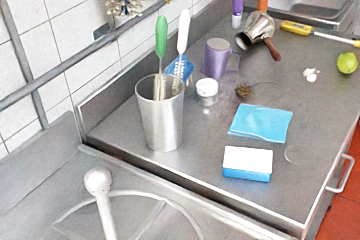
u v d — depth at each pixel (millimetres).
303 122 1102
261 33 1375
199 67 1335
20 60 852
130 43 1175
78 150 1126
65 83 1001
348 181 2098
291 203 892
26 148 933
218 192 933
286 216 866
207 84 1148
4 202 931
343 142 1037
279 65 1327
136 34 1187
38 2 863
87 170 1037
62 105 1016
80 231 896
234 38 1478
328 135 1058
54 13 907
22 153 928
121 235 883
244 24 1414
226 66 1270
